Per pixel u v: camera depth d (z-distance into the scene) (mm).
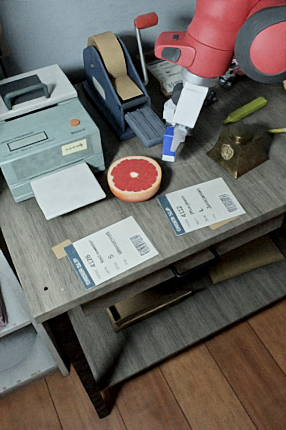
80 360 977
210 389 1460
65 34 1027
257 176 882
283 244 1595
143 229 805
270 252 1533
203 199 845
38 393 1470
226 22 626
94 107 1046
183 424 1393
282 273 1517
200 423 1394
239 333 1583
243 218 814
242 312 1428
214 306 1445
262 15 544
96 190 802
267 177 879
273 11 538
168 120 915
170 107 893
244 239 928
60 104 867
